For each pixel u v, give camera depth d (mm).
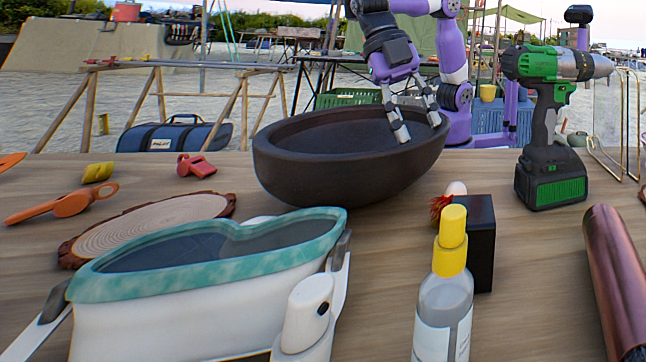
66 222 296
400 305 229
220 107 3072
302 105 3363
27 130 2165
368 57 387
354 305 227
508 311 230
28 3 11579
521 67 388
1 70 4135
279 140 377
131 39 4545
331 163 287
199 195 346
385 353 194
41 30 4329
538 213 365
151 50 4582
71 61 4315
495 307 233
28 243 266
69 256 248
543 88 414
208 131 1962
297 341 110
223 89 3907
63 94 3173
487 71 8273
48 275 235
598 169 508
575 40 7089
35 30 4316
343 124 474
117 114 2644
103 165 366
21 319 200
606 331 190
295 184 285
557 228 338
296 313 111
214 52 8576
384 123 504
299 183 285
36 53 4257
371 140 477
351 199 302
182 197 340
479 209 275
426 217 342
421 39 2882
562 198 386
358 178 298
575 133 2650
